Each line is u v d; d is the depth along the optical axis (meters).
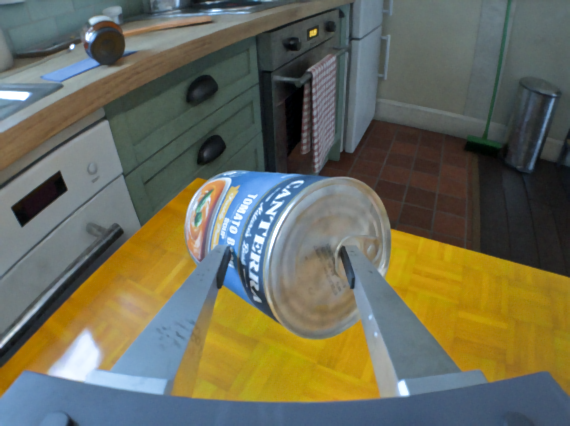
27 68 0.571
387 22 1.988
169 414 0.059
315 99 1.030
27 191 0.375
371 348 0.120
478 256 0.376
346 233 0.186
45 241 0.421
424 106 2.217
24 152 0.338
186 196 0.482
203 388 0.268
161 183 0.667
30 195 0.380
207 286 0.140
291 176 0.195
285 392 0.266
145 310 0.331
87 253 0.439
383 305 0.126
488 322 0.305
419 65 2.069
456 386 0.080
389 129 2.291
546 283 0.334
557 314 0.300
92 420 0.054
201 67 0.674
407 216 1.578
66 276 0.407
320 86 1.052
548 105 1.578
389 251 0.205
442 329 0.305
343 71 1.641
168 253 0.395
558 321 0.293
